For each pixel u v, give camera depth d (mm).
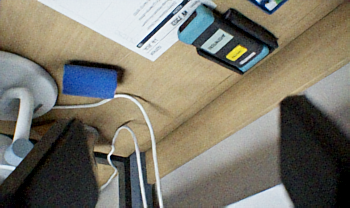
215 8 455
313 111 77
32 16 431
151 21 461
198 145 656
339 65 454
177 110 675
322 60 473
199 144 654
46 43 475
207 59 547
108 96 514
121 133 733
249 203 418
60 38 470
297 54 513
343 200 59
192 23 430
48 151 78
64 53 497
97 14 440
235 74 591
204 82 602
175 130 739
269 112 571
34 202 65
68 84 480
